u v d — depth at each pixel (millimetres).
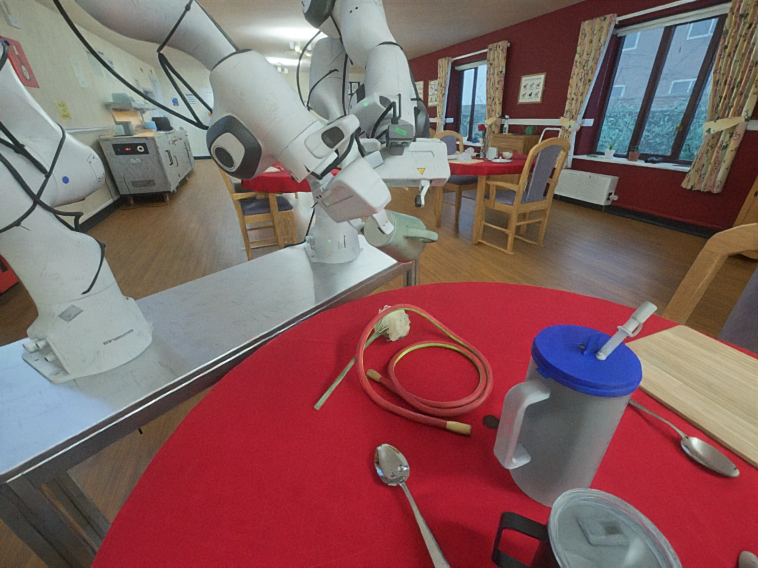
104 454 1295
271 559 344
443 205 4722
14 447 465
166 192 5047
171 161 5436
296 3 3993
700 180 3250
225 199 5252
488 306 787
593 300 805
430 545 347
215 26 505
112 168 4706
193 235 3674
